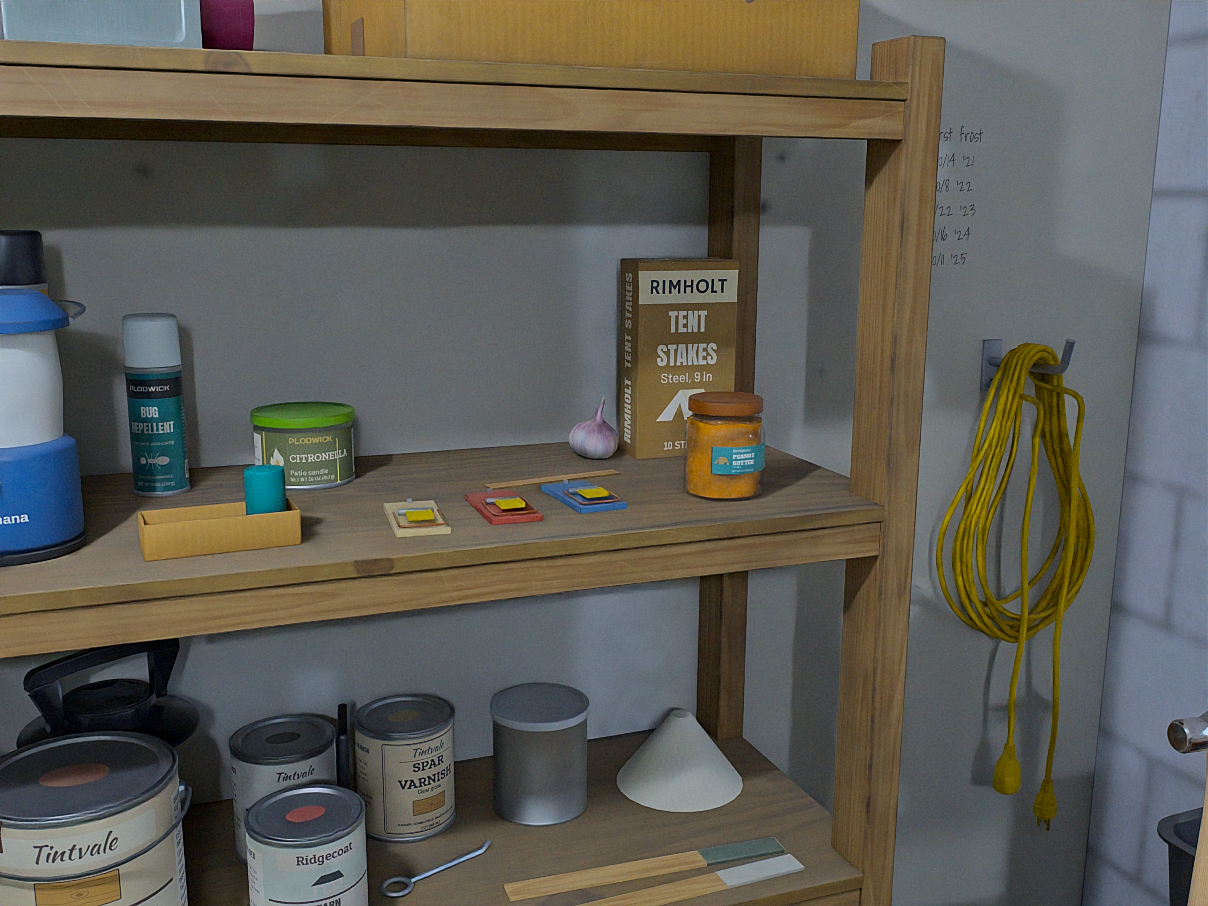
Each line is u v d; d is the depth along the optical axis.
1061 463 1.624
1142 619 1.784
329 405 1.268
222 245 1.272
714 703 1.545
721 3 1.039
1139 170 1.693
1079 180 1.659
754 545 1.119
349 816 1.109
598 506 1.130
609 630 1.531
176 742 1.179
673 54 1.030
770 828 1.332
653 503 1.165
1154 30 1.655
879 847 1.242
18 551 0.958
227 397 1.304
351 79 0.908
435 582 1.012
